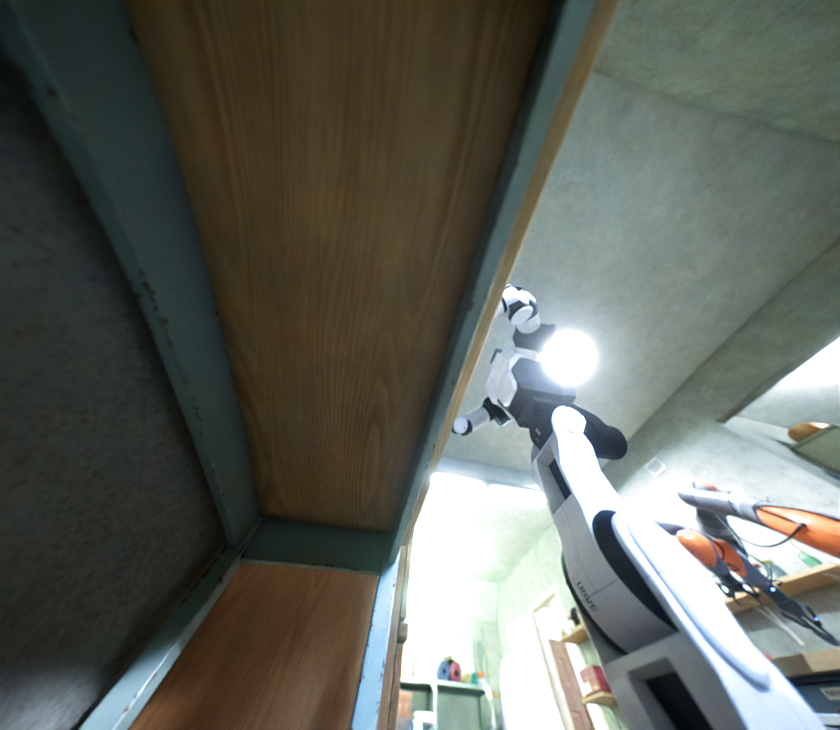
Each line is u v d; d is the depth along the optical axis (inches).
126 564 13.95
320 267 11.74
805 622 50.05
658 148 67.39
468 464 129.90
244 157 9.78
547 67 6.74
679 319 90.86
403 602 24.43
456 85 8.72
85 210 9.33
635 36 52.29
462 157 9.64
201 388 13.00
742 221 75.87
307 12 8.10
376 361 14.36
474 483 124.38
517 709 35.45
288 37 8.33
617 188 71.41
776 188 72.30
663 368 101.38
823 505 70.15
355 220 10.74
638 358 99.15
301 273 11.90
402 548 28.50
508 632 173.75
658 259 80.74
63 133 7.70
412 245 11.21
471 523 163.80
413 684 156.92
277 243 11.25
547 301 87.81
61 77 7.33
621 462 123.49
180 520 16.41
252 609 21.68
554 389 30.95
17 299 8.48
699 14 47.73
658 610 11.75
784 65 53.42
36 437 9.56
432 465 19.06
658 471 106.18
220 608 21.39
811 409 103.39
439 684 150.69
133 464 12.71
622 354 98.31
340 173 9.94
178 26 8.39
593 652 120.04
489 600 205.52
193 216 10.75
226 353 14.07
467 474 123.48
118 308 10.63
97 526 12.11
